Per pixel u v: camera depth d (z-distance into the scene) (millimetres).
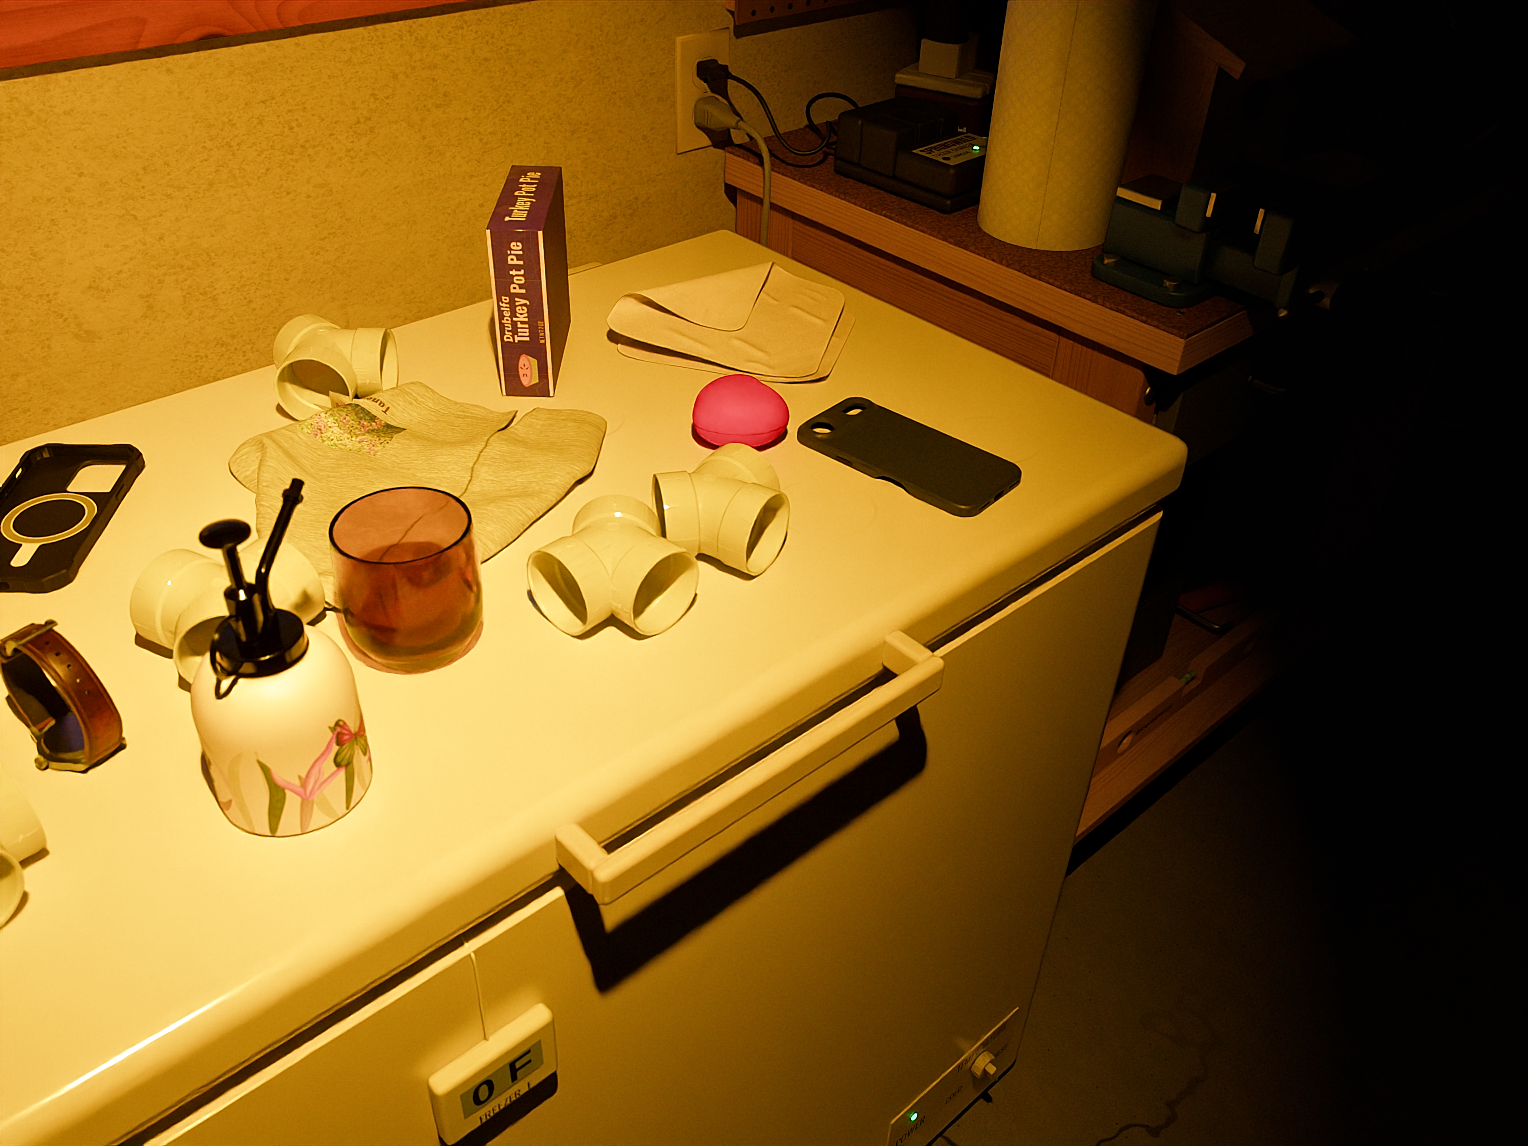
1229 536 2393
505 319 949
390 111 1085
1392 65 2380
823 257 1302
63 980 556
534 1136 787
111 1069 527
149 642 739
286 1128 619
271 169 1039
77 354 1003
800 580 811
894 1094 1217
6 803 577
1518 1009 1575
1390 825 1815
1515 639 2173
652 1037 831
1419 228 1247
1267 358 1182
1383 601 2246
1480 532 2122
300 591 722
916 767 913
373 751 675
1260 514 2436
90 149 941
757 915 852
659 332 1050
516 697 713
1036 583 927
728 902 816
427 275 1184
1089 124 1071
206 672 591
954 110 1328
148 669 720
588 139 1235
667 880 753
